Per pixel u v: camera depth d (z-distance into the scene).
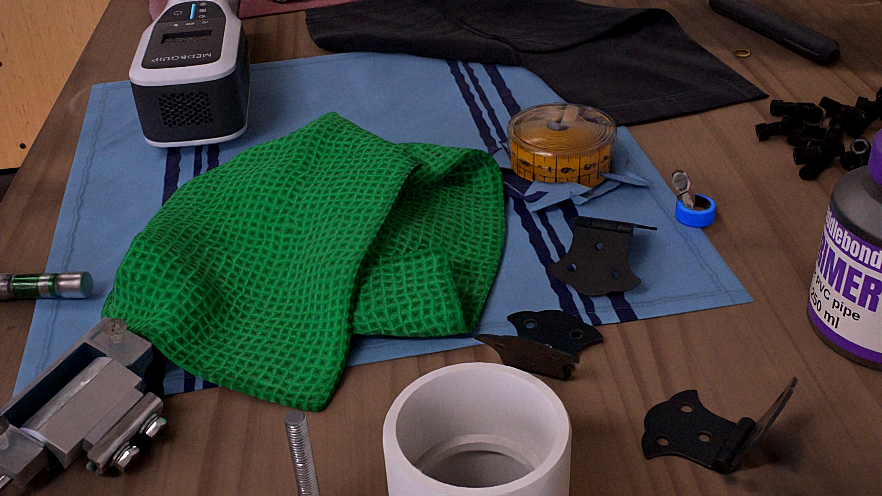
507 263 0.484
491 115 0.618
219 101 0.570
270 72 0.687
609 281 0.458
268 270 0.473
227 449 0.390
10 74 1.419
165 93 0.562
